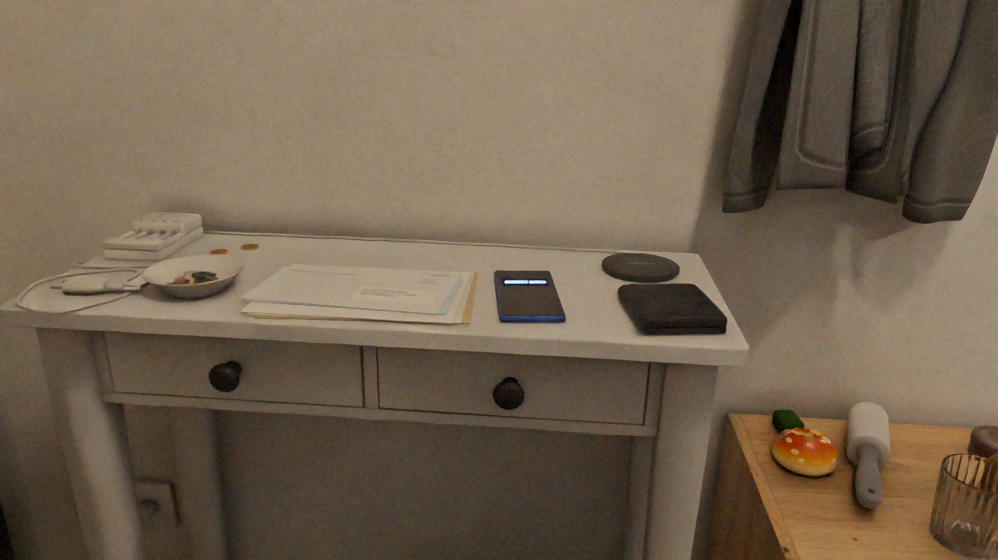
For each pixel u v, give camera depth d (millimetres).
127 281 869
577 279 916
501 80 987
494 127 1009
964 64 842
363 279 881
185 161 1065
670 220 1032
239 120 1037
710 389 777
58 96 1048
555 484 1197
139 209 1096
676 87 971
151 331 784
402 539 1262
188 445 1129
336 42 989
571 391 808
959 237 1005
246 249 1000
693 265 978
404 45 983
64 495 1293
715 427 1137
